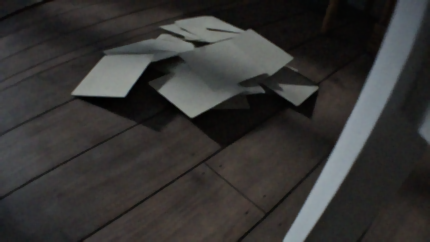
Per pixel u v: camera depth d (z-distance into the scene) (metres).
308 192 0.597
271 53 0.864
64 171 0.551
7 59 0.780
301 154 0.670
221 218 0.532
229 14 1.146
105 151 0.601
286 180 0.612
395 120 0.204
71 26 0.947
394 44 0.173
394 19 0.169
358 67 1.002
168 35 0.953
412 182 0.650
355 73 0.968
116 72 0.732
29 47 0.836
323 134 0.727
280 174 0.622
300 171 0.634
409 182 0.649
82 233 0.470
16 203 0.480
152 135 0.651
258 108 0.763
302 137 0.709
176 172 0.591
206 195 0.563
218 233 0.510
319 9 1.298
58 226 0.469
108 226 0.488
